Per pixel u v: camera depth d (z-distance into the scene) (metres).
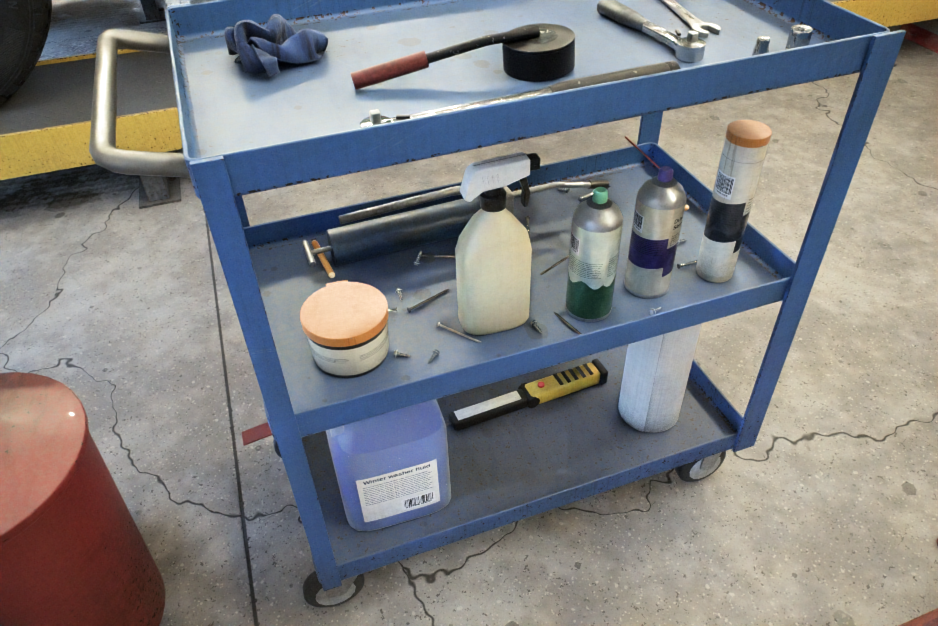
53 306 1.824
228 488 1.399
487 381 0.933
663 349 1.166
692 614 1.192
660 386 1.221
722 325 1.714
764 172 2.230
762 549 1.276
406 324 1.025
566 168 1.292
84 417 0.972
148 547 1.307
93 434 1.508
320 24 0.972
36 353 1.696
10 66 1.932
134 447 1.480
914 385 1.558
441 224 1.136
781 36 0.903
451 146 0.700
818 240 0.980
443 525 1.168
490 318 0.980
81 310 1.810
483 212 0.899
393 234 1.116
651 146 1.326
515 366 0.933
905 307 1.747
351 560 1.081
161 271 1.923
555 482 1.225
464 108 0.735
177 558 1.290
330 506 1.200
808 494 1.359
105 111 0.697
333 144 0.656
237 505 1.370
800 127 2.442
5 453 0.907
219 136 0.738
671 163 1.284
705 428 1.305
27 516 0.858
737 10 0.976
